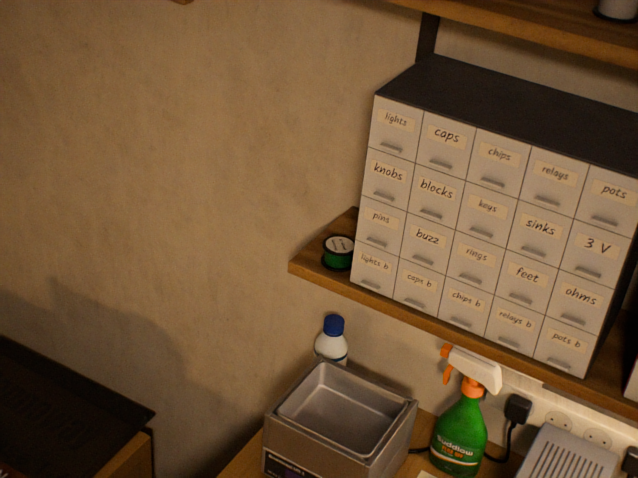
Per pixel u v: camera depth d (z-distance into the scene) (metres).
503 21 0.913
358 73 1.258
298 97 1.333
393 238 1.130
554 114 1.039
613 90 1.079
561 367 1.074
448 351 1.285
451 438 1.337
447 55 1.173
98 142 1.616
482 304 1.104
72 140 1.651
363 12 1.209
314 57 1.285
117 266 1.756
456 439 1.333
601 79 1.081
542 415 1.321
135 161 1.587
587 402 1.090
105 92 1.546
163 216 1.616
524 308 1.074
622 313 1.200
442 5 0.940
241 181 1.474
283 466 1.304
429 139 1.035
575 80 1.098
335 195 1.382
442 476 1.373
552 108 1.053
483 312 1.109
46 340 2.020
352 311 1.478
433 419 1.474
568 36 0.885
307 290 1.510
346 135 1.319
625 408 1.053
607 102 1.090
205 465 1.916
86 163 1.661
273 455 1.304
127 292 1.778
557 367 1.089
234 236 1.543
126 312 1.810
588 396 1.073
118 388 1.955
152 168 1.572
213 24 1.354
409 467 1.383
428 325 1.153
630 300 1.198
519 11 0.924
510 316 1.090
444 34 1.162
